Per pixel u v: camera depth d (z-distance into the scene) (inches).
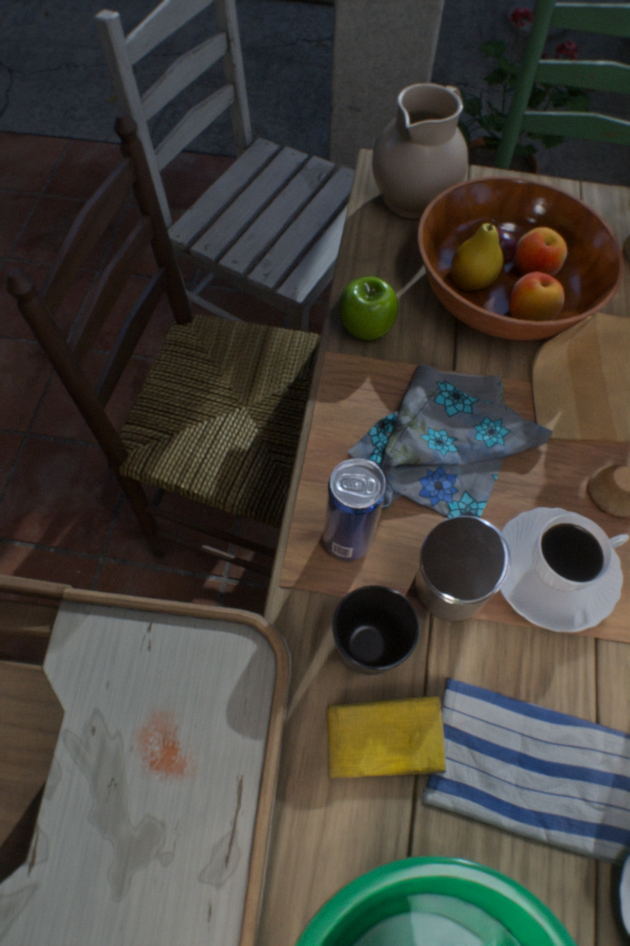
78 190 84.84
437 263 38.59
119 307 76.00
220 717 27.34
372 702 27.71
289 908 24.72
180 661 28.34
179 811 25.66
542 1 49.07
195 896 24.33
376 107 67.97
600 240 37.34
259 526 64.07
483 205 39.45
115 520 64.05
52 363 37.30
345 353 36.75
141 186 41.57
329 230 57.64
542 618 29.58
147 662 28.27
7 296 76.40
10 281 32.18
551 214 39.11
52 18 103.70
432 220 37.65
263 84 96.21
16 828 32.21
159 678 27.98
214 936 23.75
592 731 27.88
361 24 60.92
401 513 32.35
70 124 91.06
